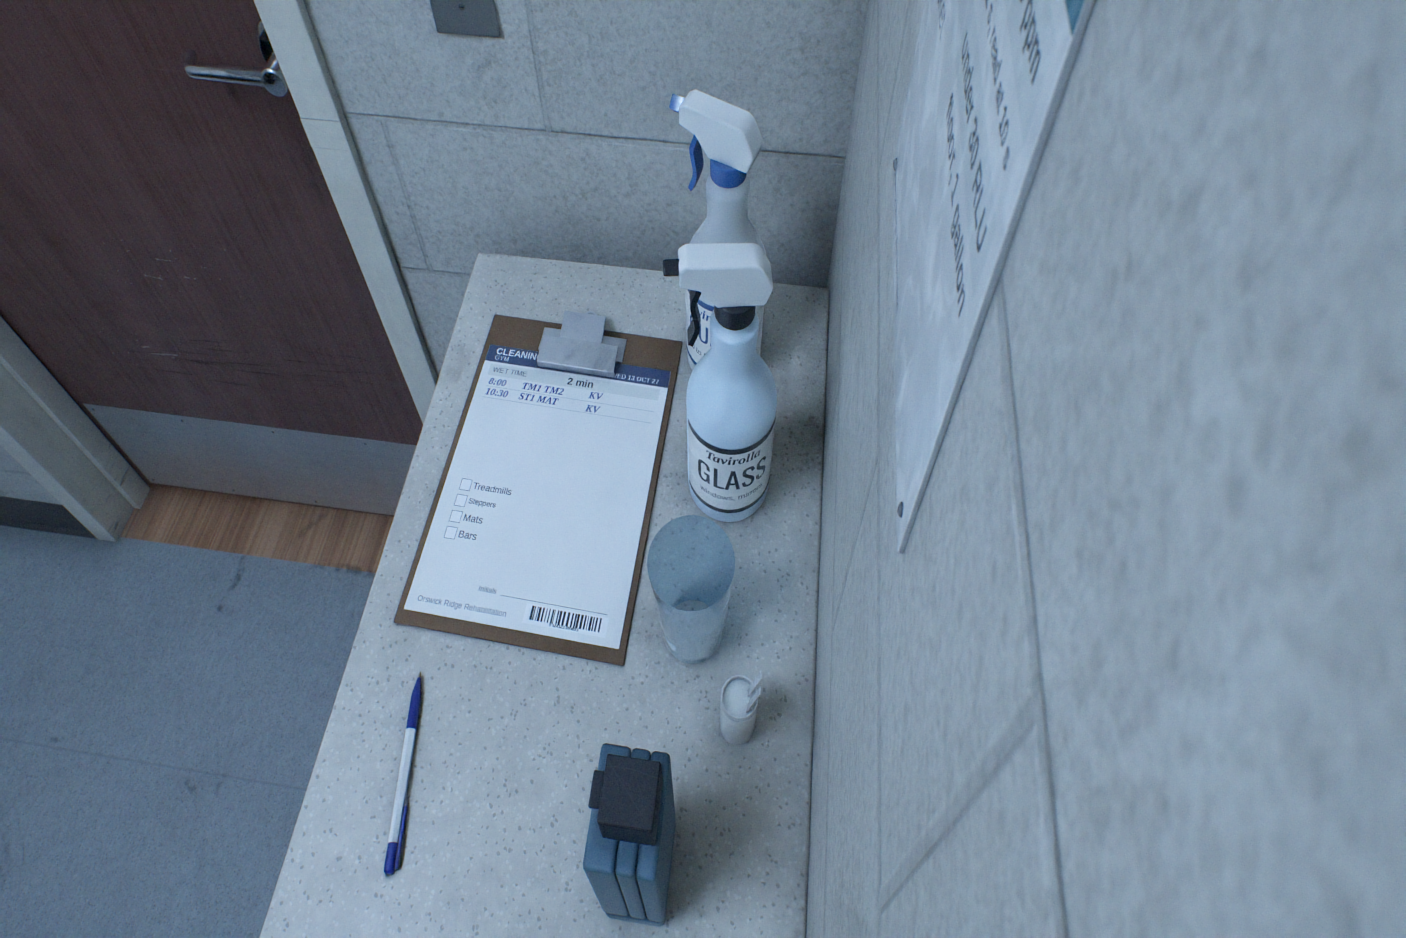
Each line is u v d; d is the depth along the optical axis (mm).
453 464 849
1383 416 90
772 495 830
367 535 1859
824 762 615
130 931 1480
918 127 402
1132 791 139
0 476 1732
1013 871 194
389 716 727
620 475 839
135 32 1043
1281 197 111
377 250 1075
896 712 352
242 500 1908
